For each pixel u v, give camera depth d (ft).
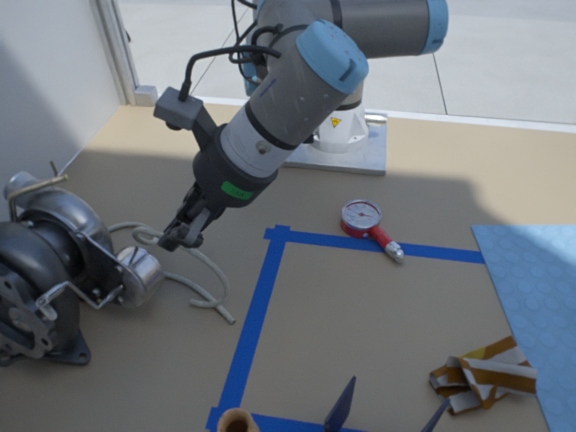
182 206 1.493
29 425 1.559
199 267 2.102
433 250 2.163
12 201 1.703
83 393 1.648
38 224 1.750
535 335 1.796
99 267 1.753
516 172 2.614
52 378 1.692
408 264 2.101
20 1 2.196
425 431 1.232
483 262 2.102
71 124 2.720
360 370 1.709
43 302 1.404
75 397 1.637
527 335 1.797
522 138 2.880
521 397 1.616
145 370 1.717
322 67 1.072
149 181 2.590
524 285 1.985
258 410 1.599
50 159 2.564
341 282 2.027
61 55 2.554
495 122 3.046
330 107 1.165
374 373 1.699
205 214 1.402
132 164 2.717
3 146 2.202
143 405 1.614
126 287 1.754
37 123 2.425
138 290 1.738
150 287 1.760
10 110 2.220
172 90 1.301
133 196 2.492
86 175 2.642
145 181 2.591
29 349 1.544
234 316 1.898
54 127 2.568
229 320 1.858
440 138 2.887
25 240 1.526
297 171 2.643
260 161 1.275
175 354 1.768
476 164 2.675
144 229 1.679
